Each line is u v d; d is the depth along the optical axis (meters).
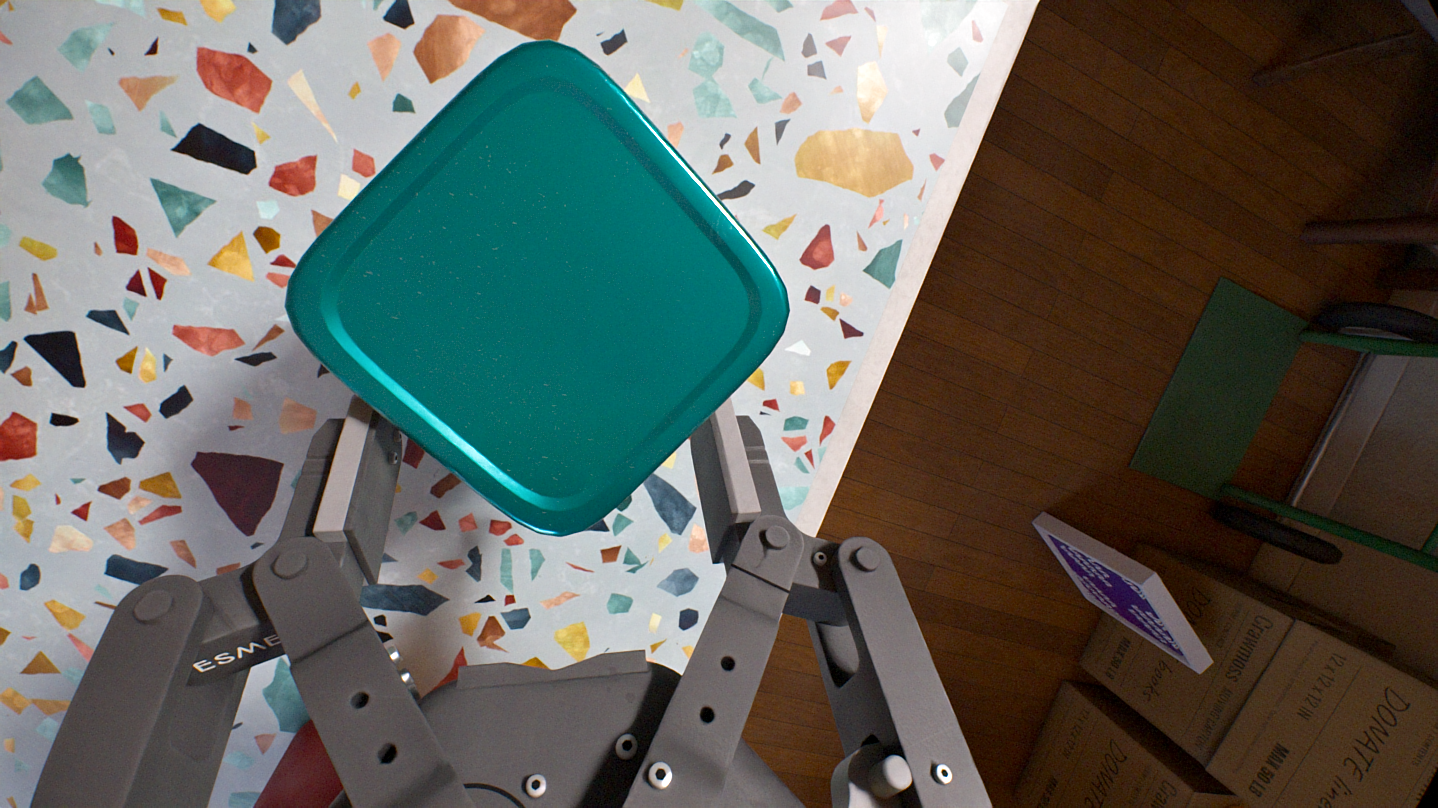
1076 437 1.198
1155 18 1.039
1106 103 1.056
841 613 0.130
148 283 0.207
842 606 0.122
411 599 0.249
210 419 0.220
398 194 0.114
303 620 0.099
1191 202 1.133
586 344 0.128
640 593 0.269
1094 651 1.302
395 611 0.249
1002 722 1.327
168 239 0.205
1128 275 1.140
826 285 0.255
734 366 0.134
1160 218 1.127
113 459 0.217
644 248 0.126
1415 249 1.260
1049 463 1.198
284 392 0.223
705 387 0.134
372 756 0.083
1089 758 1.232
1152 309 1.168
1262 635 1.030
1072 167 1.070
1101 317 1.149
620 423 0.133
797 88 0.235
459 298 0.121
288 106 0.204
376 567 0.127
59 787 0.078
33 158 0.193
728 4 0.224
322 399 0.226
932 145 0.251
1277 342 1.237
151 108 0.196
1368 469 1.237
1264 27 1.084
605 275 0.125
